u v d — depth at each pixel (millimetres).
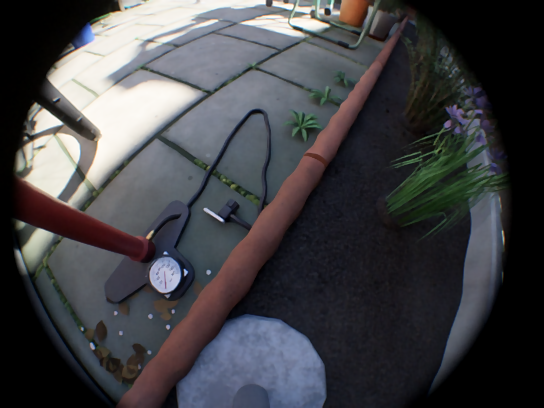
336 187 314
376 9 605
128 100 517
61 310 259
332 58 704
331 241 271
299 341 204
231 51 668
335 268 256
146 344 262
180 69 596
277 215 238
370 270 262
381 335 215
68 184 378
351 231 283
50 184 374
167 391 152
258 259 216
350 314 229
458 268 264
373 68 447
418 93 327
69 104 211
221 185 398
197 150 435
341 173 330
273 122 486
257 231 230
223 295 196
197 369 180
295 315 232
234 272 209
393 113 436
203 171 411
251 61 631
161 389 146
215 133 460
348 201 306
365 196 317
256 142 453
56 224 126
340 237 276
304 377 182
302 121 474
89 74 618
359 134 372
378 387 184
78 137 446
